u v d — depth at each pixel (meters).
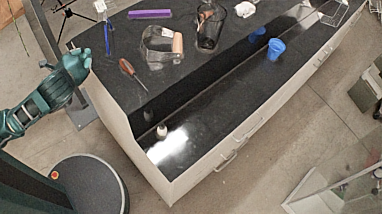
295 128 1.826
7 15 1.033
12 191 0.639
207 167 1.214
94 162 1.370
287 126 1.830
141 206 1.506
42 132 1.682
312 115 1.890
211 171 1.550
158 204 1.520
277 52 1.003
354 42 2.398
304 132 1.814
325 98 1.979
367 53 2.343
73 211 1.190
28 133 1.666
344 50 2.303
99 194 1.286
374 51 2.385
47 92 0.447
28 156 1.583
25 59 1.345
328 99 1.977
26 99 0.463
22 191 0.718
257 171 1.657
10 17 1.028
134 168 1.621
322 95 1.991
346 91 2.039
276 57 1.055
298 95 1.970
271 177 1.640
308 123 1.853
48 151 1.619
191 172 0.957
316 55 1.213
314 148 1.755
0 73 1.244
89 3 2.365
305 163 1.695
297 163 1.694
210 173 1.637
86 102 1.761
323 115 1.897
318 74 2.098
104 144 1.682
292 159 1.707
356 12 1.496
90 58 0.642
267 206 1.543
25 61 1.355
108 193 1.294
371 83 1.706
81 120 1.742
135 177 1.593
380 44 2.479
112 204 1.266
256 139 1.767
